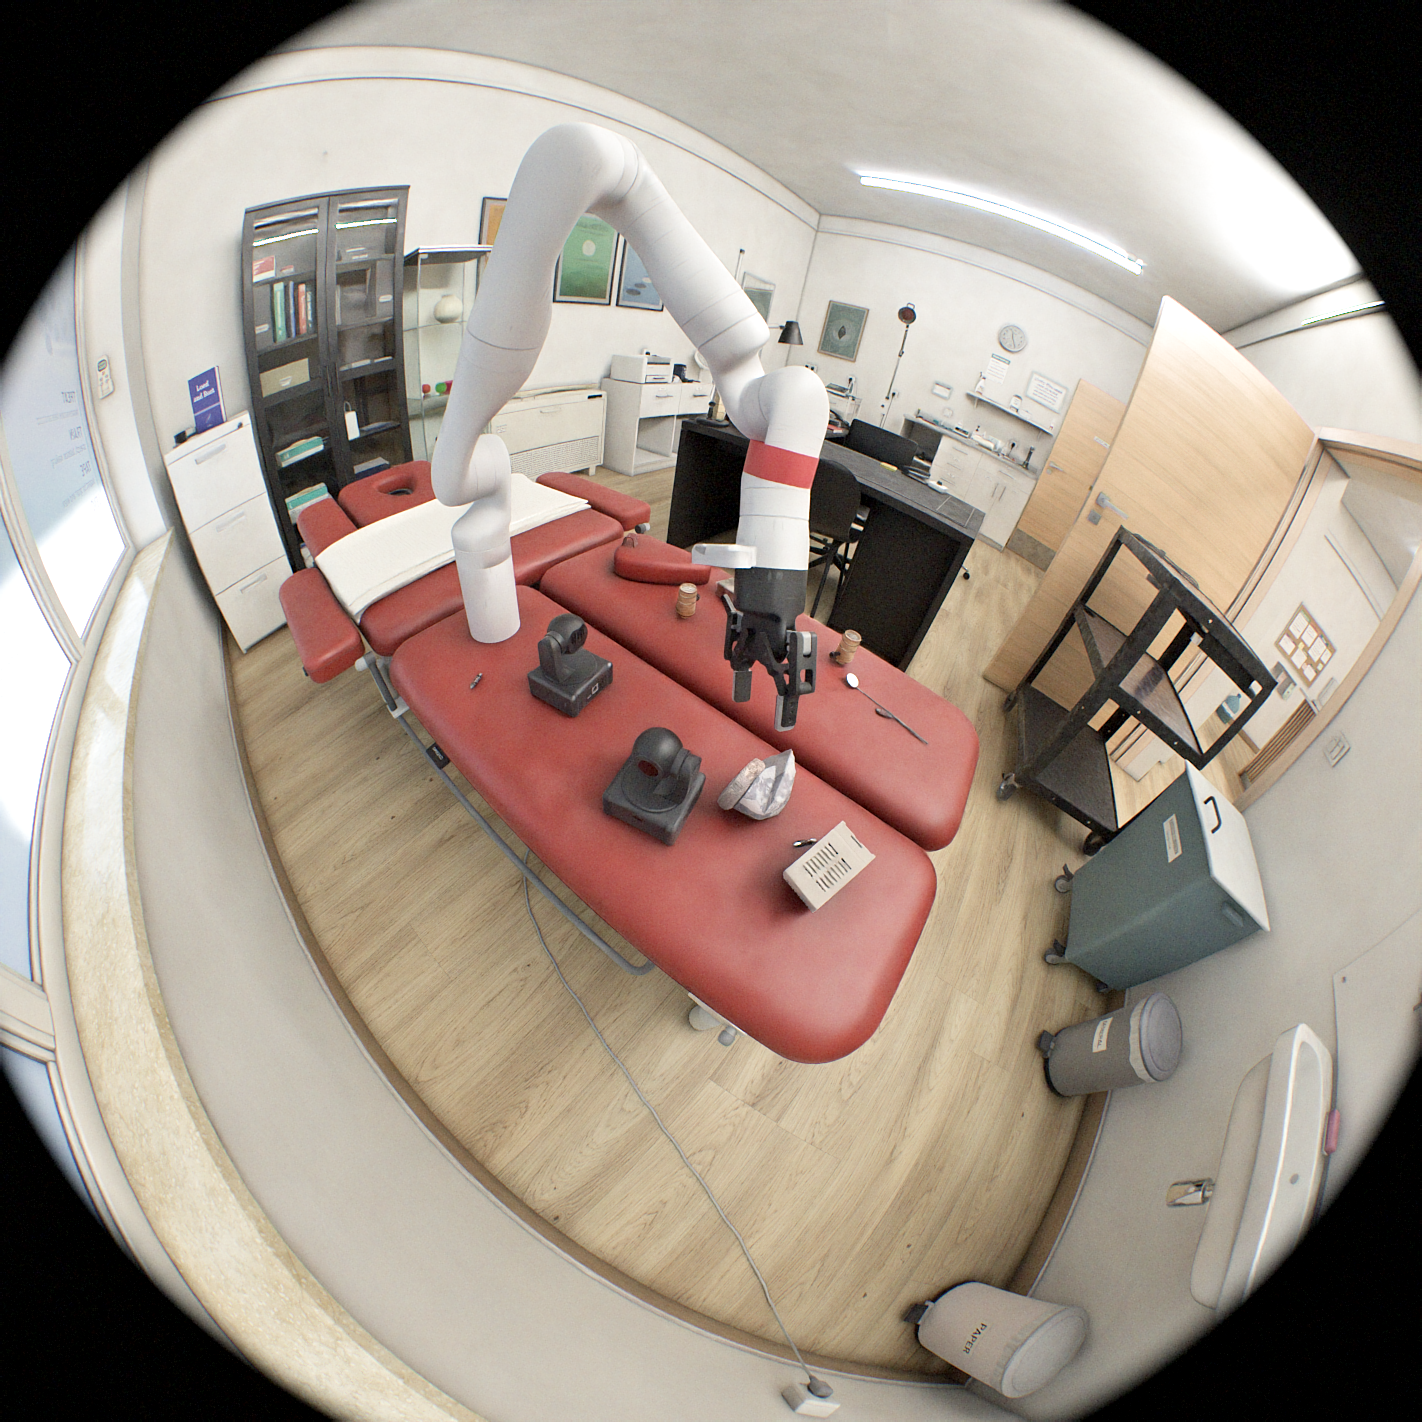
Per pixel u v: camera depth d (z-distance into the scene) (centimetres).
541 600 79.2
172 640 66.5
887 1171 63.6
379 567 76.6
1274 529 70.6
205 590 119.6
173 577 76.9
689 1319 32.1
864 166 153.7
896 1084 80.0
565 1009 85.1
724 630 80.2
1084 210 82.2
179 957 24.5
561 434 257.7
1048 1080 75.6
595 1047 80.4
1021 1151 62.2
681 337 301.1
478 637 67.8
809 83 66.7
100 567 38.6
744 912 46.3
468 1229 31.7
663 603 83.3
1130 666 91.4
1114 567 134.5
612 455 310.9
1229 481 77.1
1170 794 81.3
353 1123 35.5
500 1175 54.2
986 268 235.8
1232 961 49.6
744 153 171.4
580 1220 50.7
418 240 108.3
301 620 65.1
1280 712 220.4
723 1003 41.2
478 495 51.0
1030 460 337.8
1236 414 58.8
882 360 371.0
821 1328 31.4
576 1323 21.1
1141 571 126.8
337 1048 50.3
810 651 40.3
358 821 102.9
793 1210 57.2
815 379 32.5
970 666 209.2
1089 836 136.9
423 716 59.7
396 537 86.0
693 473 202.6
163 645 59.0
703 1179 62.0
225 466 85.3
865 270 309.7
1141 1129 42.6
